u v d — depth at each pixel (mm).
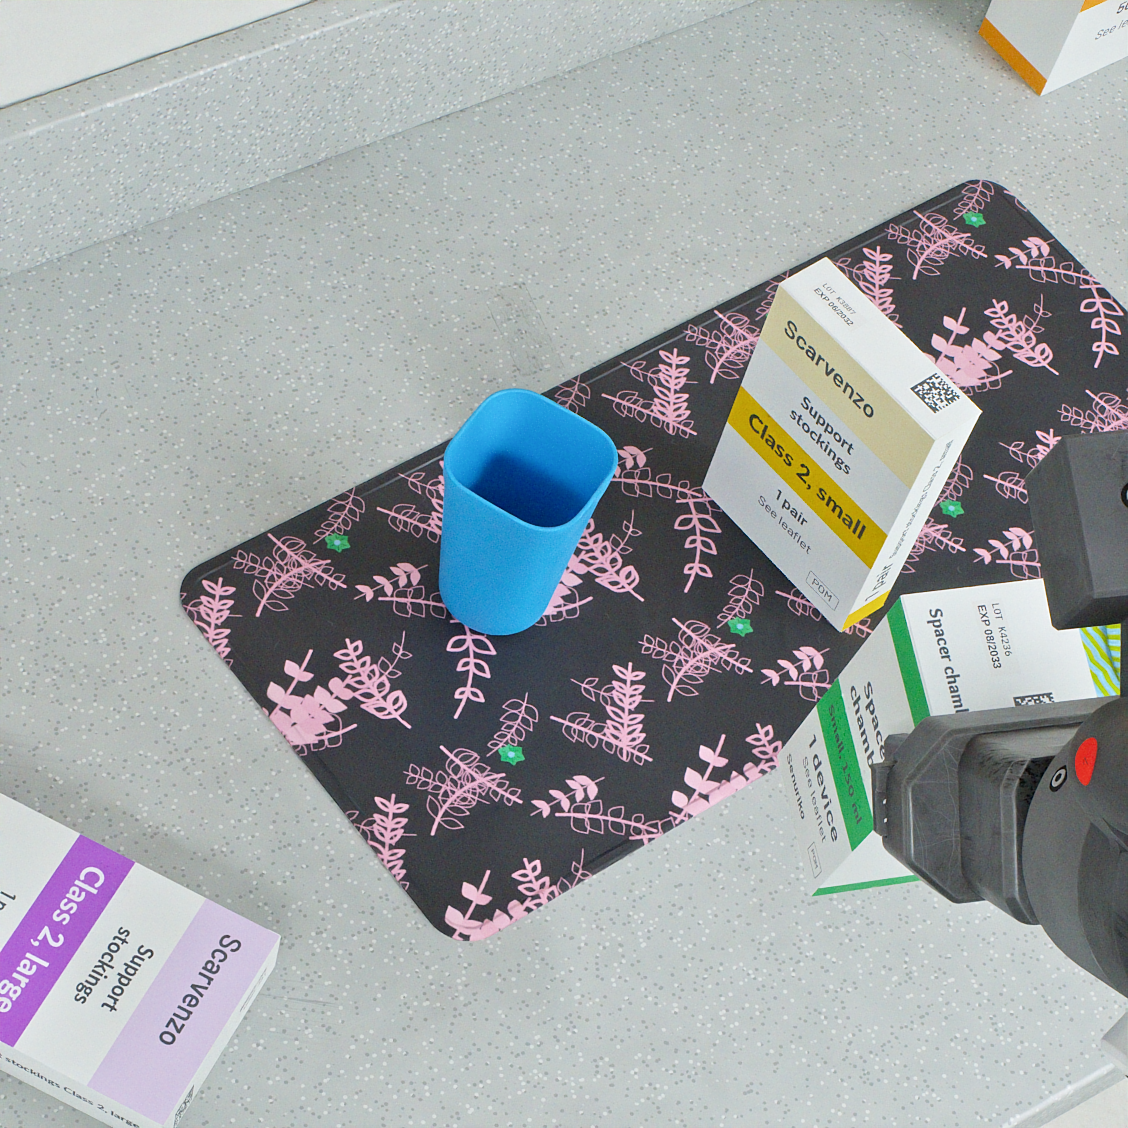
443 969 1124
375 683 1181
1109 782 668
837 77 1392
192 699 1167
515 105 1352
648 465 1257
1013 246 1352
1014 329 1327
